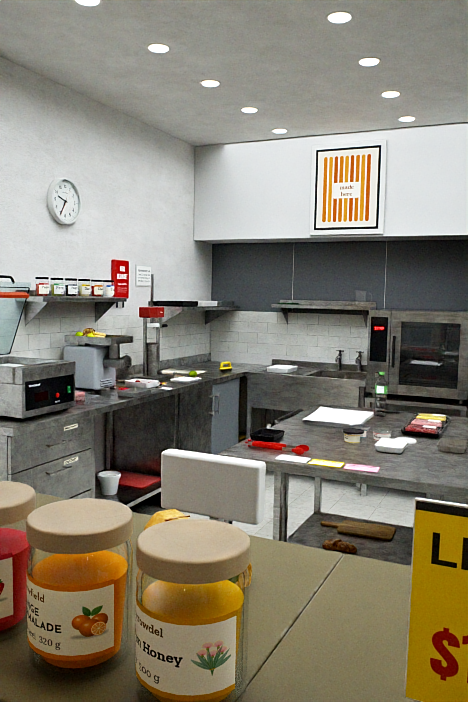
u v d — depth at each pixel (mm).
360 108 4451
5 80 3638
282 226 5399
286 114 4642
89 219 4410
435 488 2224
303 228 5321
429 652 325
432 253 5252
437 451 2696
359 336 5566
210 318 6058
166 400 4497
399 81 3874
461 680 319
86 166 4346
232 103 4402
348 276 5569
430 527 320
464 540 314
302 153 5277
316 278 5695
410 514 4519
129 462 4673
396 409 5475
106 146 4535
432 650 324
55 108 4032
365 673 437
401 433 3043
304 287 5749
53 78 3948
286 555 636
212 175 5646
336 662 450
